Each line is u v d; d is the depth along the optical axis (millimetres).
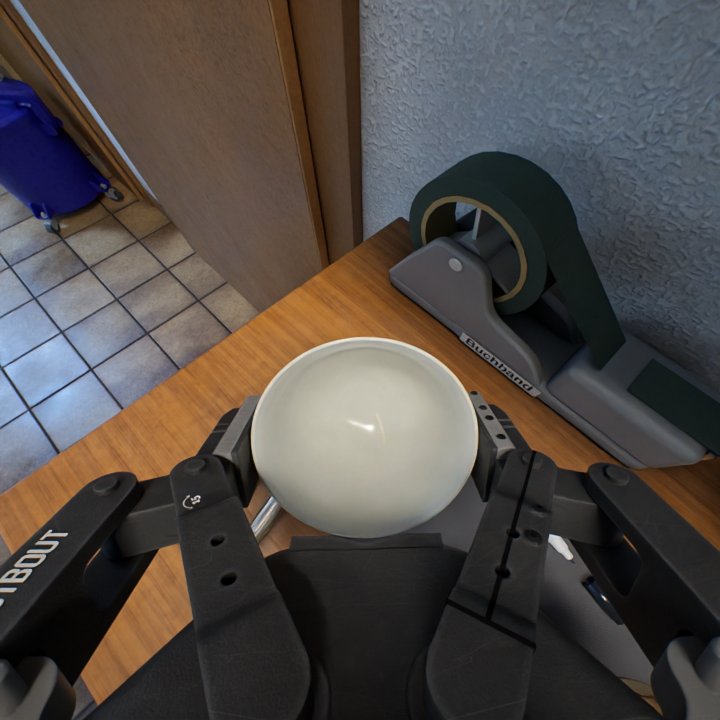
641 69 160
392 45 237
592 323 203
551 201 179
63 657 66
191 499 81
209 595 57
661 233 200
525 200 175
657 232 201
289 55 276
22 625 58
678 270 207
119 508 81
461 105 232
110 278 1316
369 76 268
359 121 304
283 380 110
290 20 264
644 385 206
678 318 227
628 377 209
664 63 153
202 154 549
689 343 233
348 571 66
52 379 1149
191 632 57
